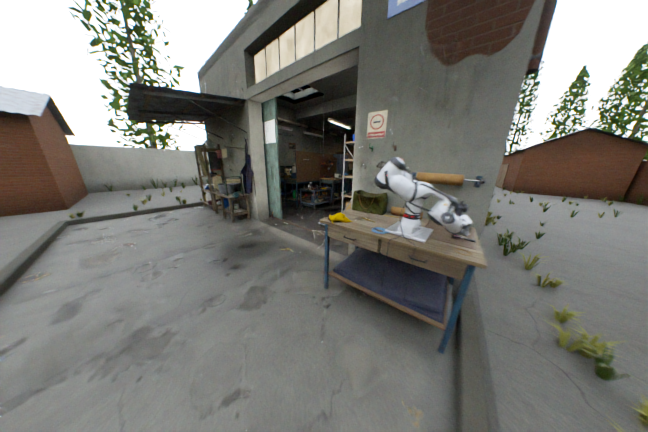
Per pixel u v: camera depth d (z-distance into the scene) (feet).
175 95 7.795
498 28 3.501
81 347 3.433
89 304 4.550
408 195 3.024
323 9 6.516
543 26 4.369
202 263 6.899
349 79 14.236
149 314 4.376
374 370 3.335
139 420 2.464
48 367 3.028
